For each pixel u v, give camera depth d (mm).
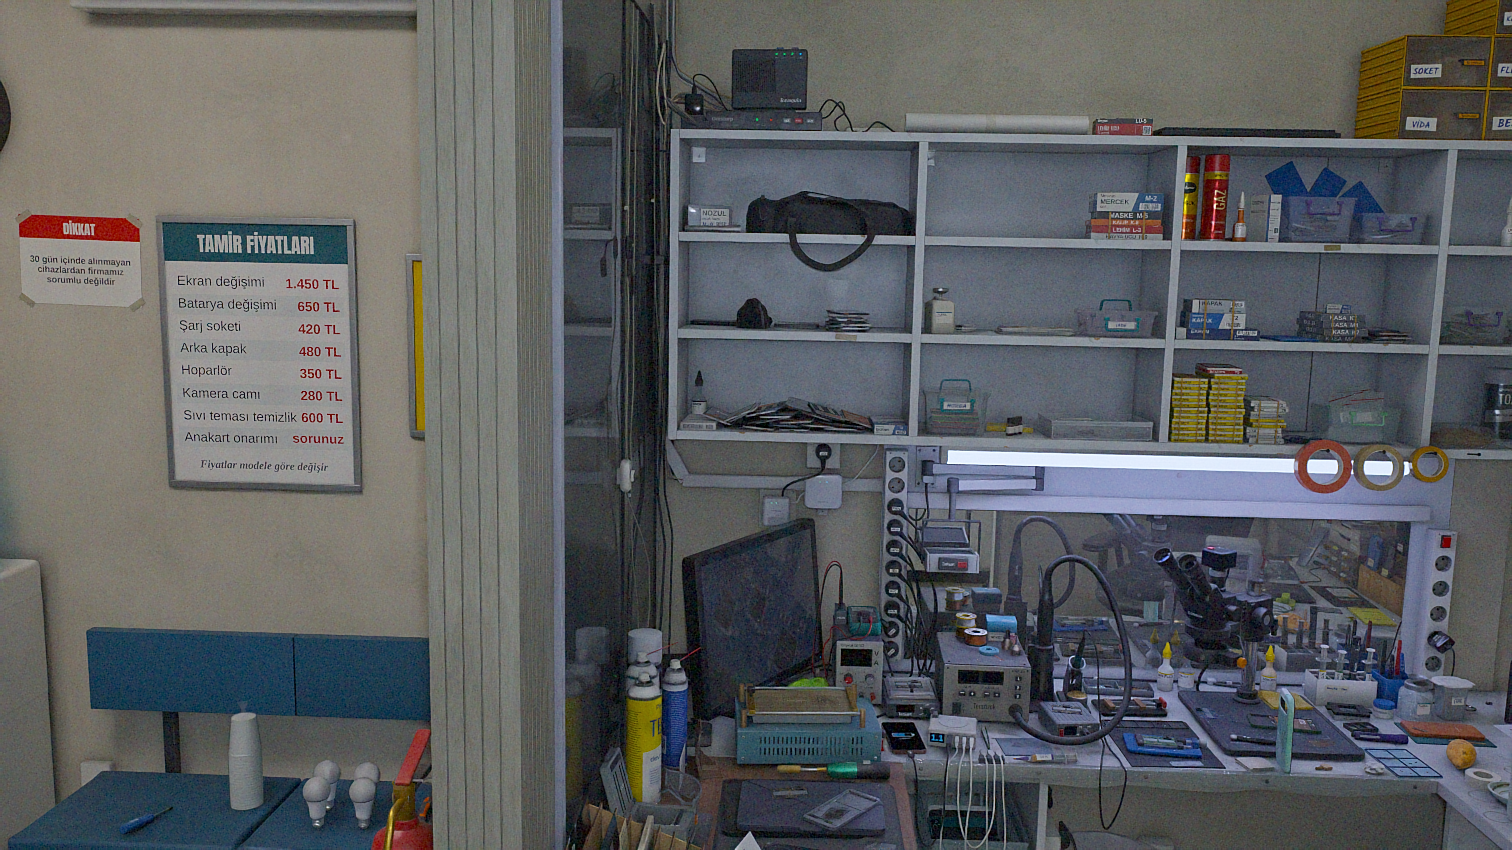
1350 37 2764
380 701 2978
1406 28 2756
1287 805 3022
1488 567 2905
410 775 1716
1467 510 2889
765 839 2132
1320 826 3025
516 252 1499
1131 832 3050
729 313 2909
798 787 2280
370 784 2760
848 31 2812
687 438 2718
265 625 3077
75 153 2933
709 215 2724
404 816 1706
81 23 2889
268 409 2992
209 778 3029
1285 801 3021
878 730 2441
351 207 2921
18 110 2924
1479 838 2423
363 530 3031
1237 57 2781
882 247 2871
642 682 2263
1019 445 2687
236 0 2776
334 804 2901
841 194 2858
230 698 2995
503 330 1512
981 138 2599
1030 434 2756
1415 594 2922
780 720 2471
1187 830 3042
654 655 2399
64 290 2979
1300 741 2579
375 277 2941
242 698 2994
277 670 2981
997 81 2813
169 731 3059
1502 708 2838
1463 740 2526
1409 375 2703
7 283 2985
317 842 2715
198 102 2902
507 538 1549
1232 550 2686
